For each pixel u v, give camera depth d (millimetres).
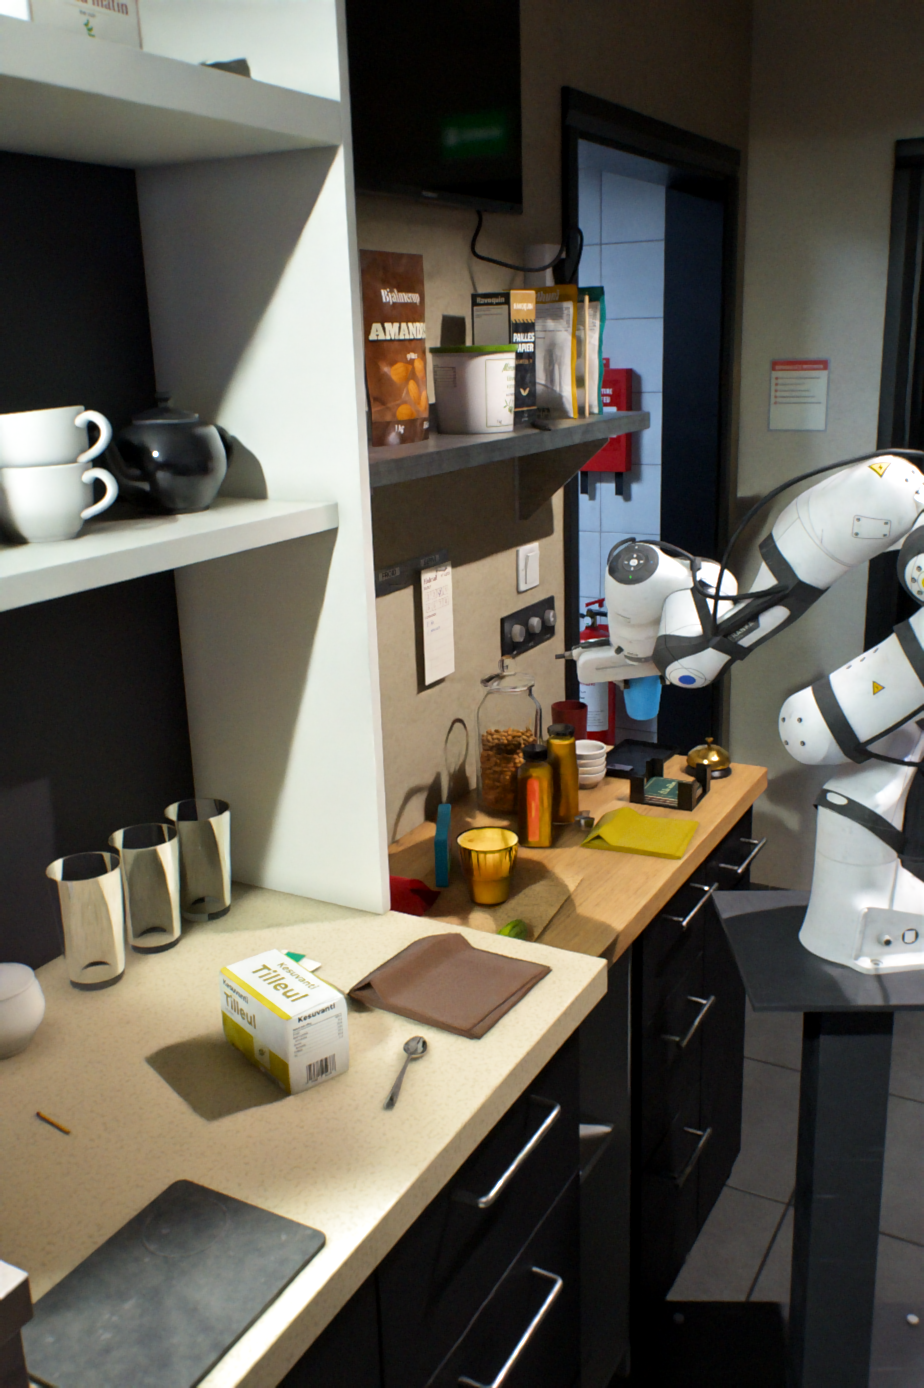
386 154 1699
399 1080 1132
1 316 1235
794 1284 1942
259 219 1308
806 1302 1864
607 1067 1942
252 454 1391
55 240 1284
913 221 3084
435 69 1783
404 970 1298
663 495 3381
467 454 1651
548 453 2231
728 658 1620
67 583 1024
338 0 1208
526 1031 1217
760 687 3595
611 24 2420
